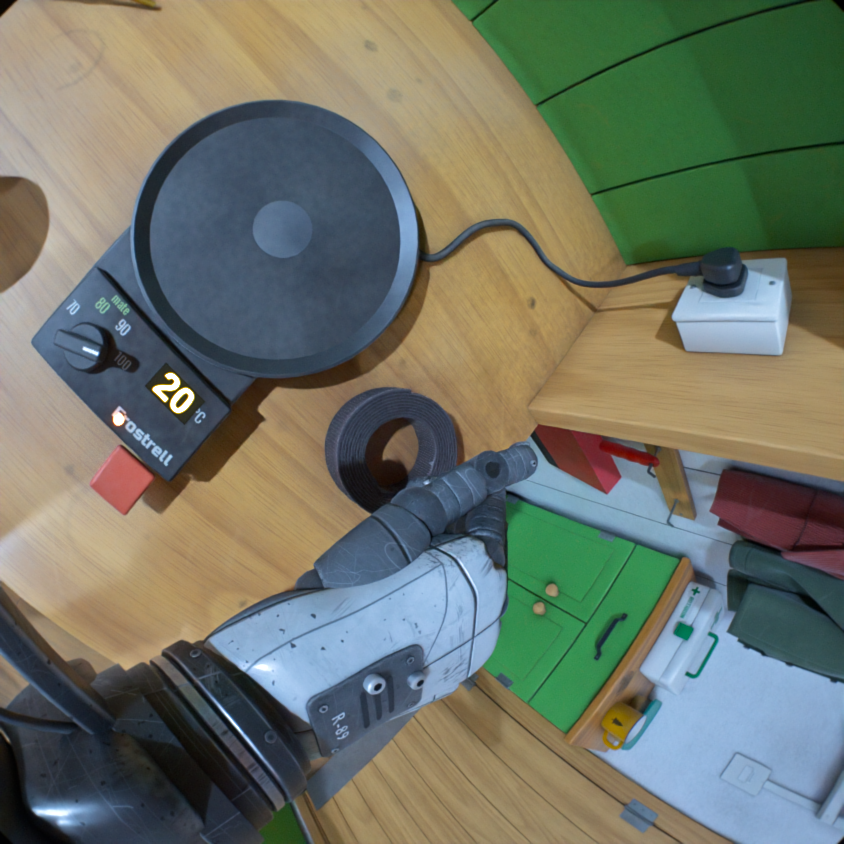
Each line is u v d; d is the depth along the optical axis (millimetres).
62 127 141
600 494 956
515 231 324
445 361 304
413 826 932
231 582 241
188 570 225
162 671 81
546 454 890
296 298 225
